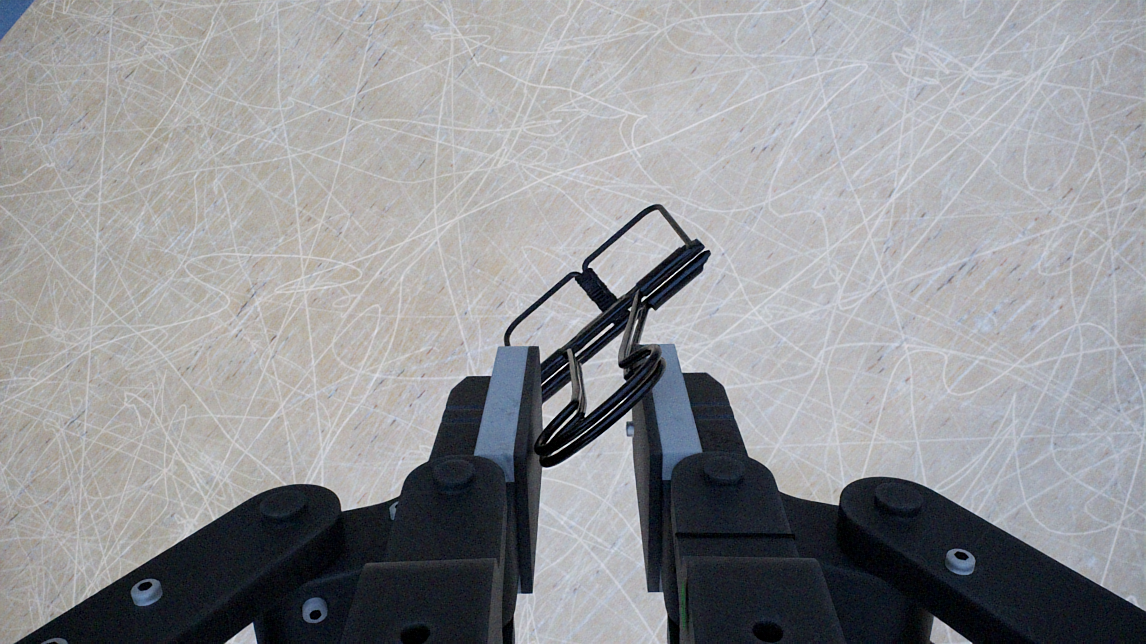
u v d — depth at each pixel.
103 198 0.425
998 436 0.317
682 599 0.076
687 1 0.372
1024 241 0.326
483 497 0.095
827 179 0.346
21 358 0.420
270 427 0.384
